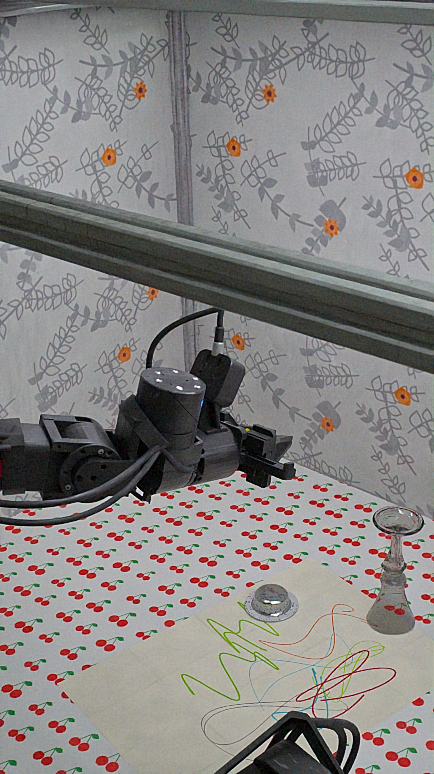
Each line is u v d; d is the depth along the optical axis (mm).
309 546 1498
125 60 1511
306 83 1436
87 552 1502
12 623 1358
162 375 937
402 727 1167
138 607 1381
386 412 1542
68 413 1625
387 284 312
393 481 1580
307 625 1335
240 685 1237
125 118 1543
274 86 1477
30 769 1127
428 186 1357
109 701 1219
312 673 1252
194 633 1327
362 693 1218
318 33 1394
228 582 1425
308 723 576
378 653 1281
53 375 1578
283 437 1059
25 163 1429
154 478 940
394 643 1298
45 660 1289
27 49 1379
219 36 1516
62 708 1211
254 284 334
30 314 1511
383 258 1448
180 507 1606
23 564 1479
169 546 1509
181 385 924
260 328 1667
